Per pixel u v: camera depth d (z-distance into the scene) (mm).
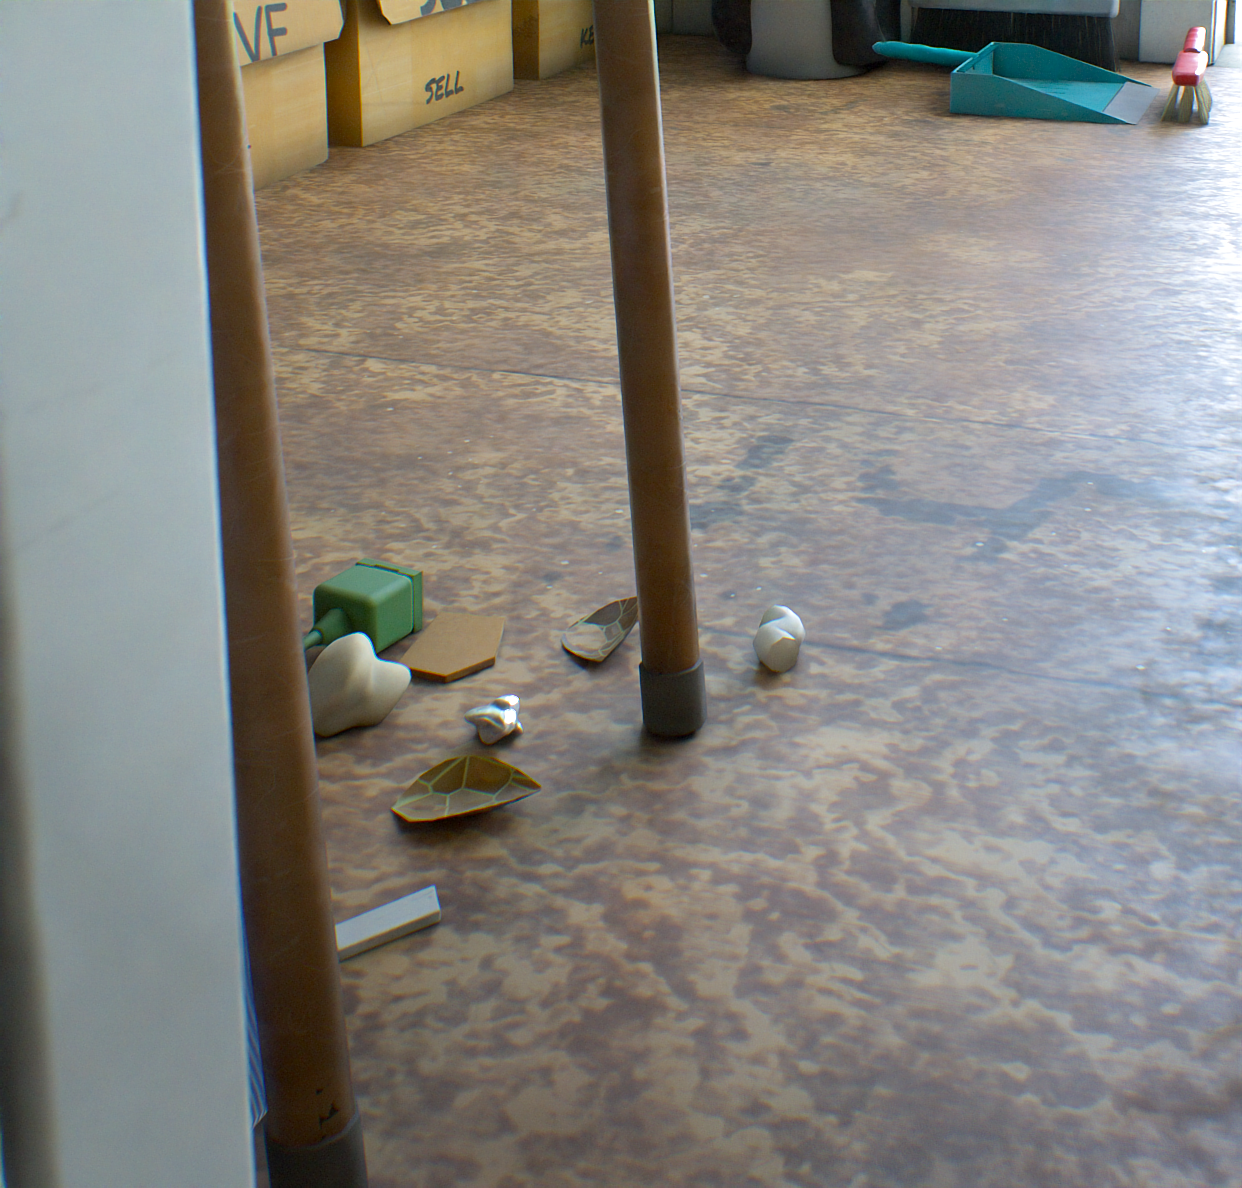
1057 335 1372
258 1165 565
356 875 710
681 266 1542
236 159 488
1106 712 836
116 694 176
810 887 706
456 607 930
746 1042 621
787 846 732
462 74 2175
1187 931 682
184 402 184
